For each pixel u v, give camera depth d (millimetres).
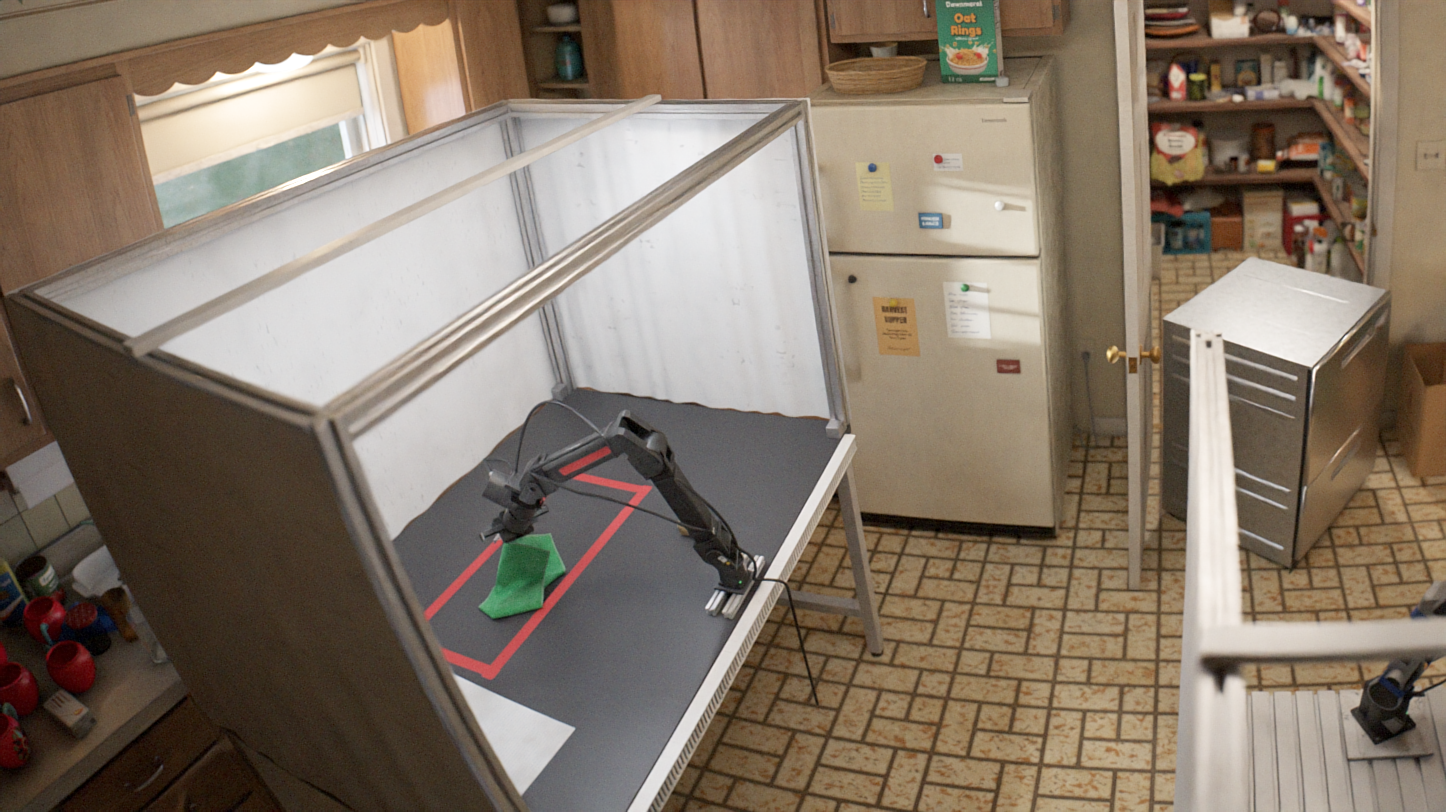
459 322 955
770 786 1791
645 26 3159
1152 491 3015
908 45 3318
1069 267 3332
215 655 883
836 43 3142
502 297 1039
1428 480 2822
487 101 2687
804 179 2084
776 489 1920
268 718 888
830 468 2008
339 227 1650
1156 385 3750
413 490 1723
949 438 2720
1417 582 2331
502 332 1000
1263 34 4877
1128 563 2641
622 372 2348
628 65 3198
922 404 2717
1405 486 2816
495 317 991
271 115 2159
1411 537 2545
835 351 2148
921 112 2565
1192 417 1018
